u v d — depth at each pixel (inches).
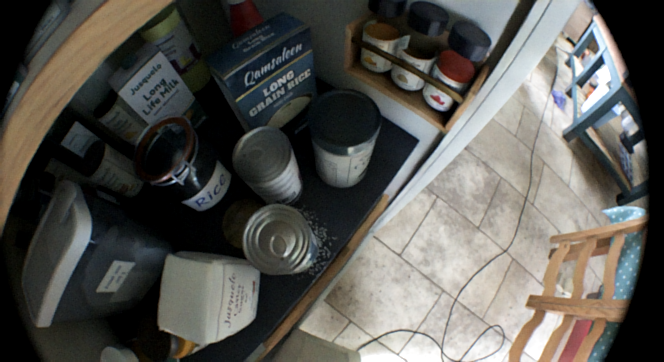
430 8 6.69
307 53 10.49
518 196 47.20
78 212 6.25
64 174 10.81
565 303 24.22
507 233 44.60
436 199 48.49
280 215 9.55
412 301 41.94
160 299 7.14
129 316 12.00
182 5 13.62
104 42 2.94
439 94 8.66
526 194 47.20
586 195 45.23
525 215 45.51
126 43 12.00
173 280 7.29
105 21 2.67
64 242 5.92
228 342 11.54
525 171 49.19
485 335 37.85
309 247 8.93
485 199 47.64
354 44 9.64
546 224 44.17
